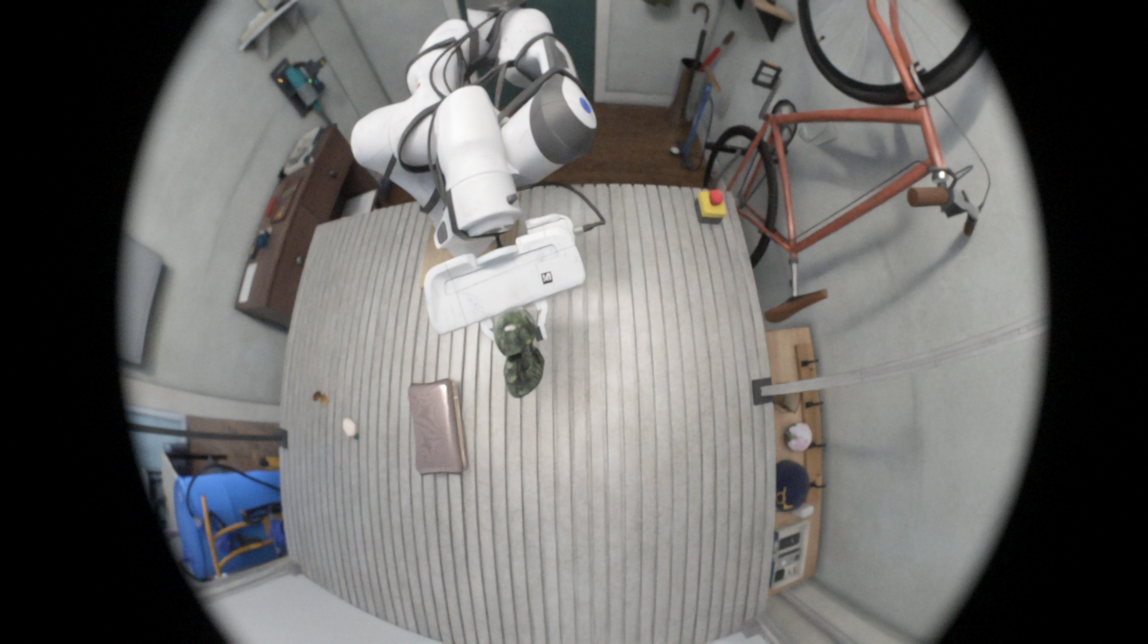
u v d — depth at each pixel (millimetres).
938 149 201
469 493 523
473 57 415
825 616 396
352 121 1270
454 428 523
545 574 470
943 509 214
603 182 1666
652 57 1543
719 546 478
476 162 273
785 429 803
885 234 520
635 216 732
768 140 831
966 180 206
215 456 878
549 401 586
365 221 735
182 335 323
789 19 635
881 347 554
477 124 268
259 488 695
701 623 413
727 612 417
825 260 816
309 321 636
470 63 416
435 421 515
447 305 296
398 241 707
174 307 288
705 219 694
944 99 196
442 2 1047
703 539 487
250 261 659
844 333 727
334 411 565
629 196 738
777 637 302
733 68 1203
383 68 1343
